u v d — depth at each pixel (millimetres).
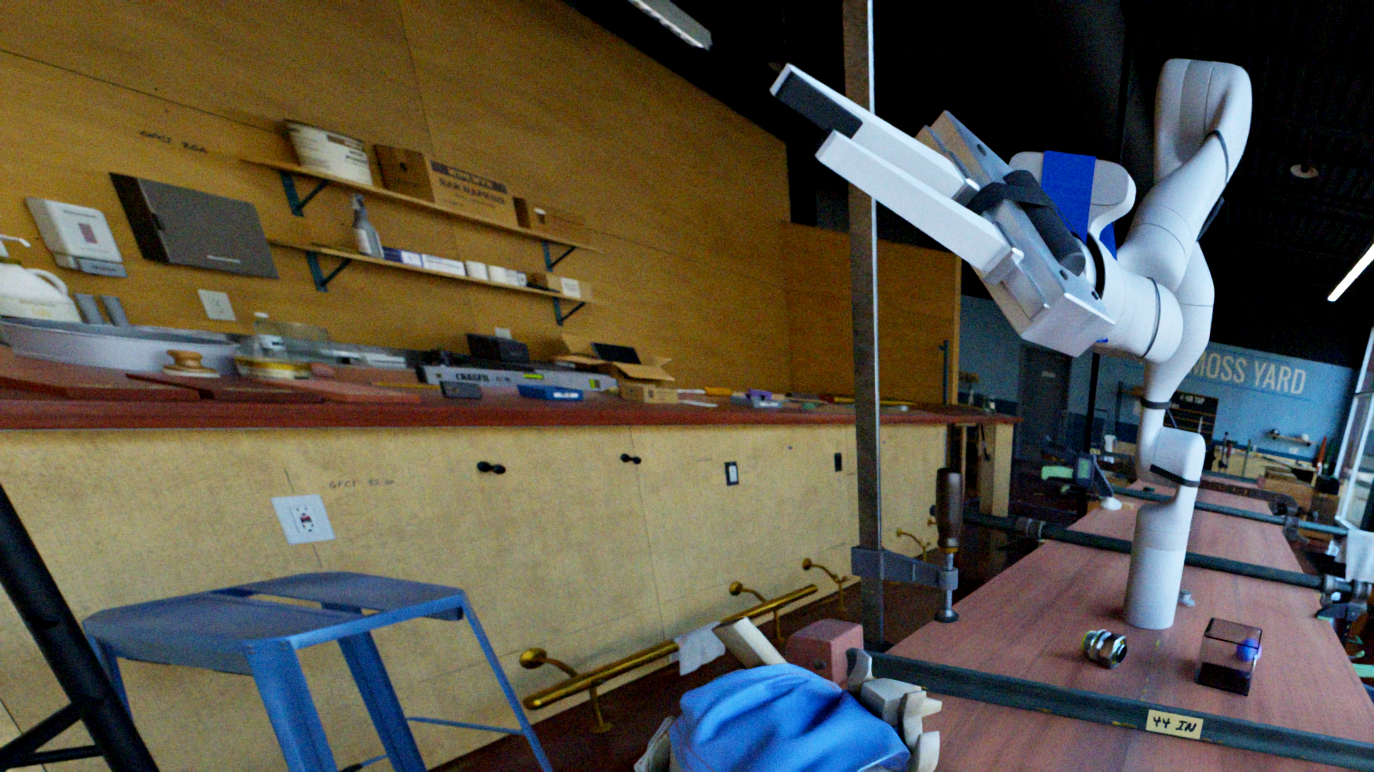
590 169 3587
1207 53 4356
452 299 3072
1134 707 618
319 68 2514
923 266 5145
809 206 9445
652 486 2132
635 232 3913
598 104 3566
